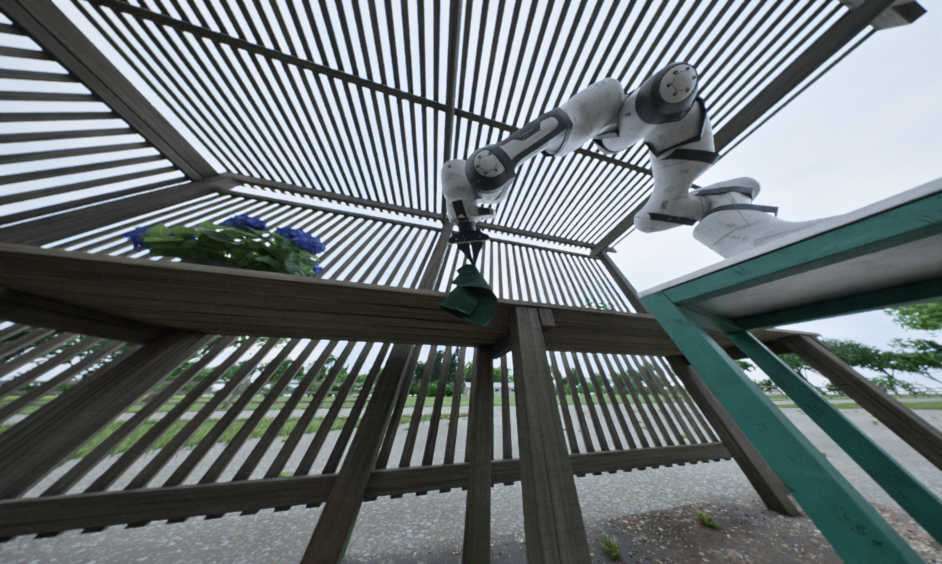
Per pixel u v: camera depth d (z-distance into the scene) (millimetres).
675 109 359
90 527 464
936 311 14216
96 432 581
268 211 1488
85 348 707
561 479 267
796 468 180
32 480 503
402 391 844
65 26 907
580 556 222
